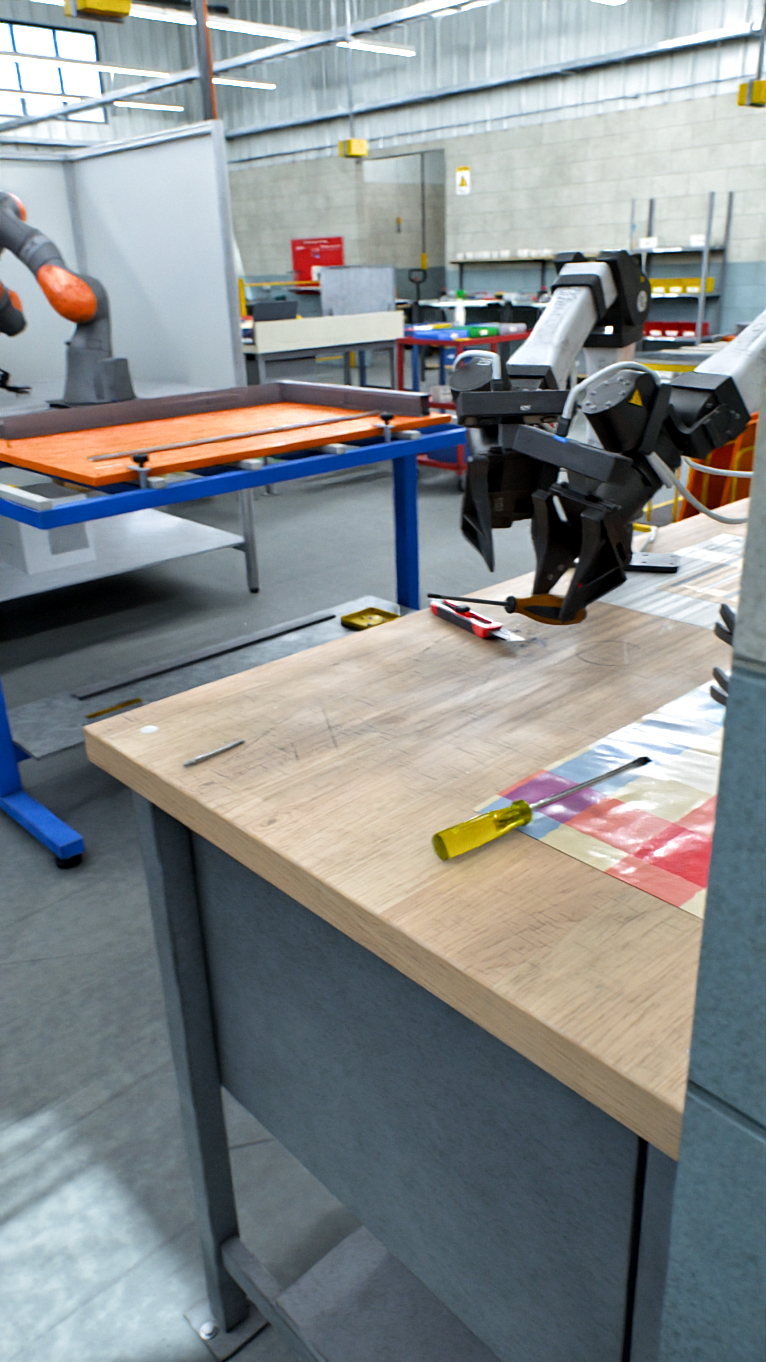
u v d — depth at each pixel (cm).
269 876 82.5
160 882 106.5
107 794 274.2
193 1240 148.0
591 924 70.0
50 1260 146.1
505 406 102.9
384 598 425.8
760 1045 39.8
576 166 1028.6
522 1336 86.7
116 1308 139.0
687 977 64.6
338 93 1238.7
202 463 235.9
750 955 38.8
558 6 993.9
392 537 519.8
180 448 250.1
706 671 111.3
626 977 64.8
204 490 232.2
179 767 94.2
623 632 123.7
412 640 123.6
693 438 99.7
